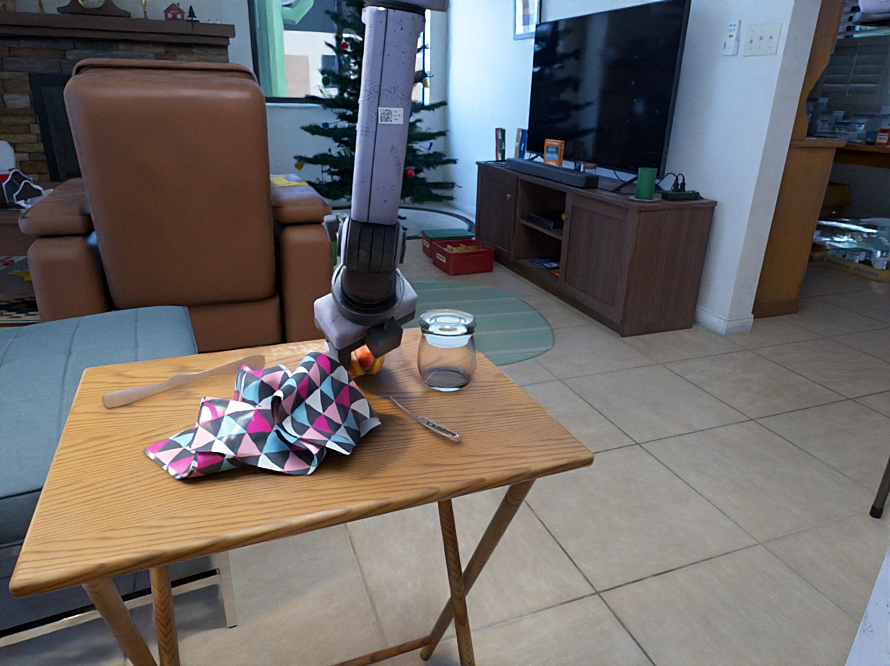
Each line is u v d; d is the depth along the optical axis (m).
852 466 1.741
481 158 4.844
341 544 1.392
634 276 2.529
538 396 2.097
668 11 2.460
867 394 2.173
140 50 4.141
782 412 2.032
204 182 1.729
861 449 1.828
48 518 0.473
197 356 0.762
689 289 2.665
